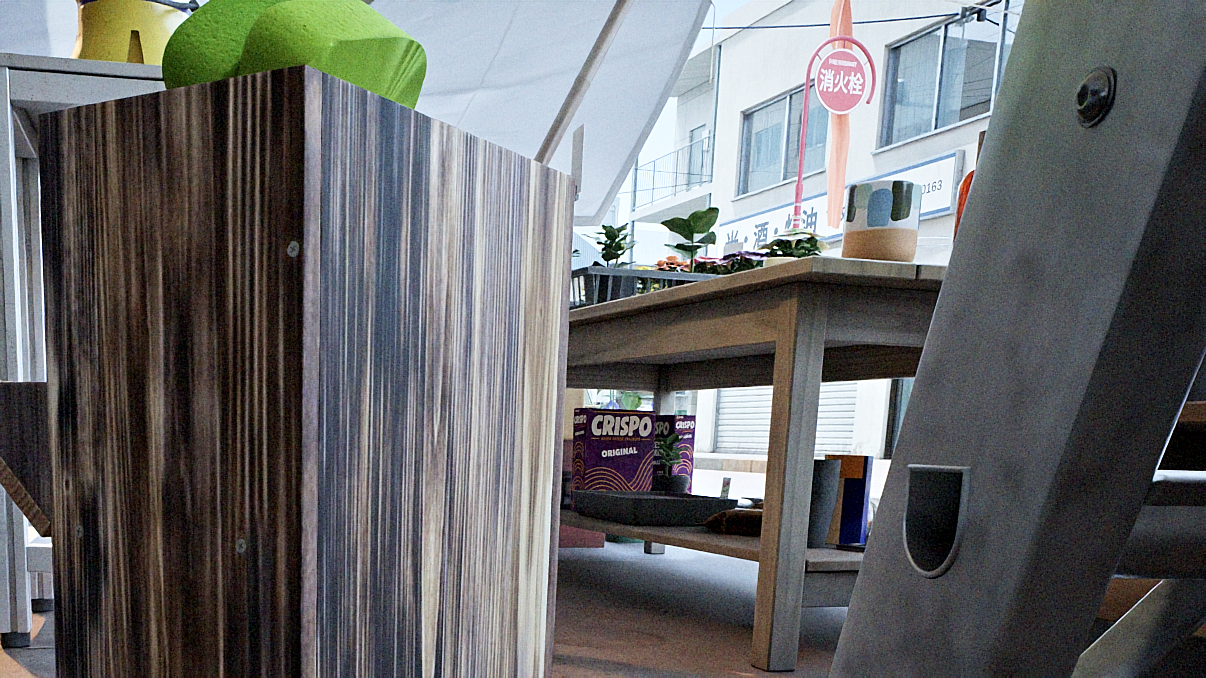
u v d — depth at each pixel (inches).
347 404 26.18
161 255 26.49
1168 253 11.86
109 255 27.35
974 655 14.62
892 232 59.01
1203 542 15.26
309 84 23.88
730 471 538.98
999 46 548.39
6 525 64.01
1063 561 13.65
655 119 154.54
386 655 28.66
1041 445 13.36
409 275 27.46
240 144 24.84
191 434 26.78
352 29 24.92
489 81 167.94
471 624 31.74
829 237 659.48
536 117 164.04
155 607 28.19
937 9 580.72
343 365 25.89
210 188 25.46
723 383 115.93
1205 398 44.63
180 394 26.78
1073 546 13.56
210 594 27.16
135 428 27.70
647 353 76.15
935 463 15.47
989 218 14.32
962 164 567.30
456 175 28.50
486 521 31.70
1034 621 14.06
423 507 29.16
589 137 160.87
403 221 27.01
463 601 31.25
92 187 27.34
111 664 29.31
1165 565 15.45
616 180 160.39
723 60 763.65
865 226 59.40
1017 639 14.17
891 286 61.39
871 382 635.86
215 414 26.30
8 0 142.74
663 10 151.44
